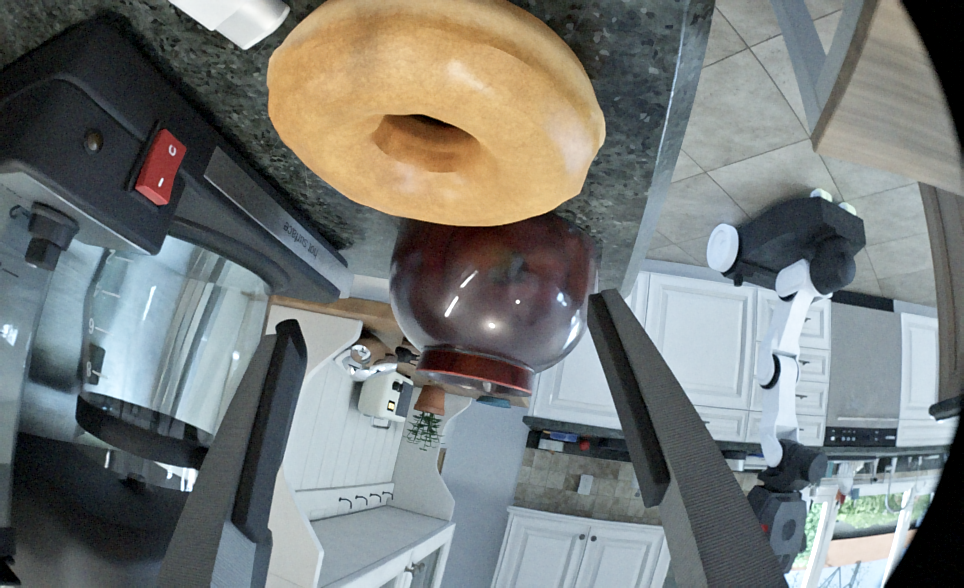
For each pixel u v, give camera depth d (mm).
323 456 1304
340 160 153
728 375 2018
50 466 208
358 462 1540
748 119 1235
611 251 254
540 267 221
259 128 211
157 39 153
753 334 2043
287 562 752
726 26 951
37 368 253
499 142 123
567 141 122
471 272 221
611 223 225
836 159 1202
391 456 1837
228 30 130
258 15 124
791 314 1543
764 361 1590
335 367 887
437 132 167
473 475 2760
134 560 174
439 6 100
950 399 497
